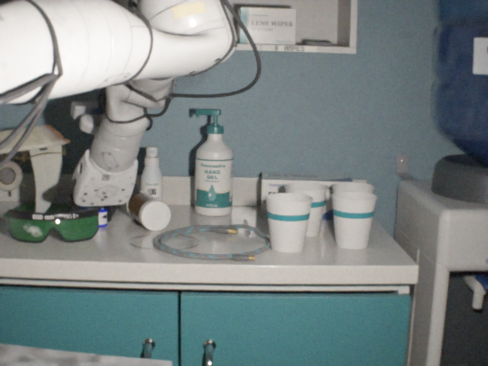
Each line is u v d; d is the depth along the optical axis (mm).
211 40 779
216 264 1139
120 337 1162
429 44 1573
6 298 1144
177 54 739
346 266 1147
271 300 1163
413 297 1393
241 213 1508
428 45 1573
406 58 1576
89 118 1249
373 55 1572
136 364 717
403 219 1489
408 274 1154
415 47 1573
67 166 1581
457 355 1404
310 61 1568
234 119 1581
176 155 1588
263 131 1588
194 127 1580
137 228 1355
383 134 1600
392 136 1601
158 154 1586
